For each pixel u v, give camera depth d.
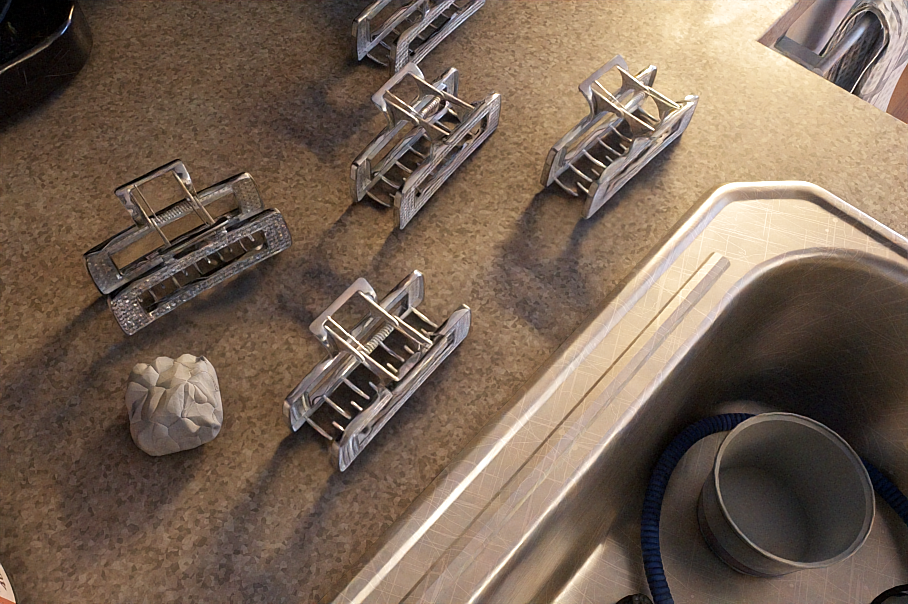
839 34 0.751
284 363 0.424
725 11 0.568
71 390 0.414
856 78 0.817
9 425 0.404
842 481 0.516
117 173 0.486
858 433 0.559
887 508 0.559
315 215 0.473
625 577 0.534
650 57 0.544
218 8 0.560
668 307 0.439
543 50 0.545
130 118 0.508
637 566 0.538
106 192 0.479
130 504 0.385
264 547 0.376
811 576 0.538
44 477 0.391
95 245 0.460
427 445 0.403
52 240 0.461
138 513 0.383
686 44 0.551
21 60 0.479
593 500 0.461
